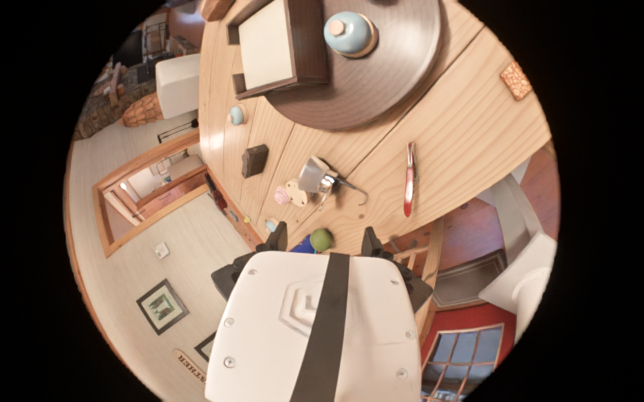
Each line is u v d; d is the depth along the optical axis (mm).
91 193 939
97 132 1154
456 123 180
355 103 239
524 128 99
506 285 180
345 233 472
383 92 202
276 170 539
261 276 90
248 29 207
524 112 88
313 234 494
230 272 116
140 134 1572
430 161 239
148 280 1042
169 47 1837
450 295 1104
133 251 1070
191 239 1429
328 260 102
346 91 236
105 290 708
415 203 294
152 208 2980
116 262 913
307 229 593
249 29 206
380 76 191
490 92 118
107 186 1153
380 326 61
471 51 103
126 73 1410
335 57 211
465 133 177
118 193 1895
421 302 90
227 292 98
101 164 1117
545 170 312
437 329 1096
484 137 157
